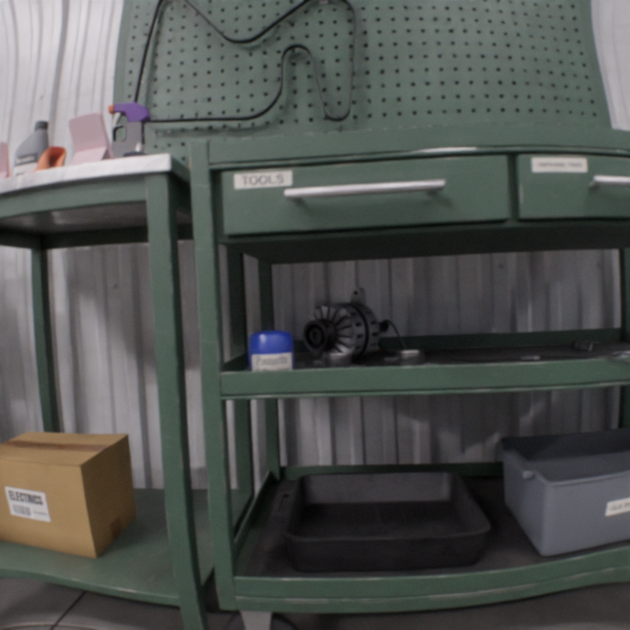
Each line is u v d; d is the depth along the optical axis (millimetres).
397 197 667
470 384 671
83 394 1297
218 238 708
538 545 770
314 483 1041
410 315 1218
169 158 689
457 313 1212
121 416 1295
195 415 1273
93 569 795
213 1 1188
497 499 1020
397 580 691
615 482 728
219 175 704
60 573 759
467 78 1150
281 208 679
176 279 723
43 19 1269
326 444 1236
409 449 1241
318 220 676
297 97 1183
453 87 1154
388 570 772
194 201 688
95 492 877
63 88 1271
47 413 1201
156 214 703
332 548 766
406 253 1031
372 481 1034
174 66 1203
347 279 1228
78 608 896
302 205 677
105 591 741
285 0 1174
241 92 1193
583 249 1111
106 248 1279
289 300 1242
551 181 650
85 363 1297
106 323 1283
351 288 1228
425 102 1161
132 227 1175
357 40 1166
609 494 730
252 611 734
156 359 713
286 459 1266
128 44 1209
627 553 662
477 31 1182
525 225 675
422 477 1028
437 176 662
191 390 1274
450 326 1214
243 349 1155
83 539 839
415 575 750
